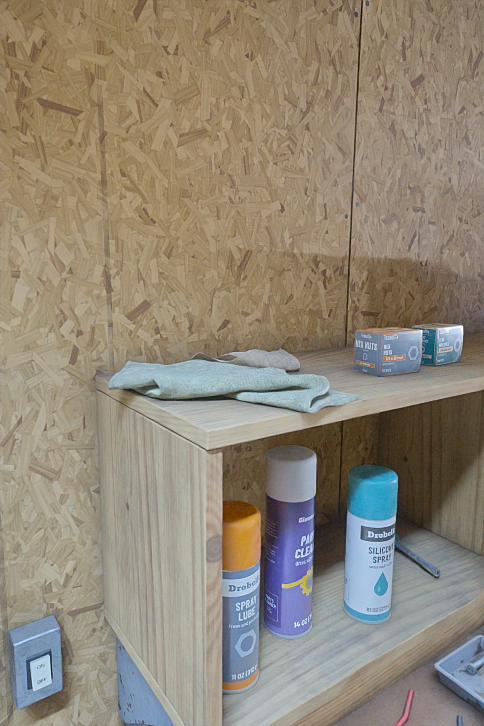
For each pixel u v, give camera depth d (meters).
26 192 0.609
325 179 0.861
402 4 0.898
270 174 0.798
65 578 0.708
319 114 0.834
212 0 0.704
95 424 0.699
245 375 0.563
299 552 0.662
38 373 0.647
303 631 0.686
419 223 1.010
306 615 0.685
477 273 1.143
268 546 0.676
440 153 1.013
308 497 0.654
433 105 0.981
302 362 0.786
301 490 0.647
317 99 0.827
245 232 0.788
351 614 0.722
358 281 0.940
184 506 0.508
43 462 0.667
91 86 0.633
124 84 0.655
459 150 1.044
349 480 0.705
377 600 0.705
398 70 0.916
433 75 0.968
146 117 0.676
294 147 0.816
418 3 0.919
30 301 0.629
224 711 0.572
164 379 0.543
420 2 0.921
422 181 0.996
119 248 0.681
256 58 0.754
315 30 0.805
